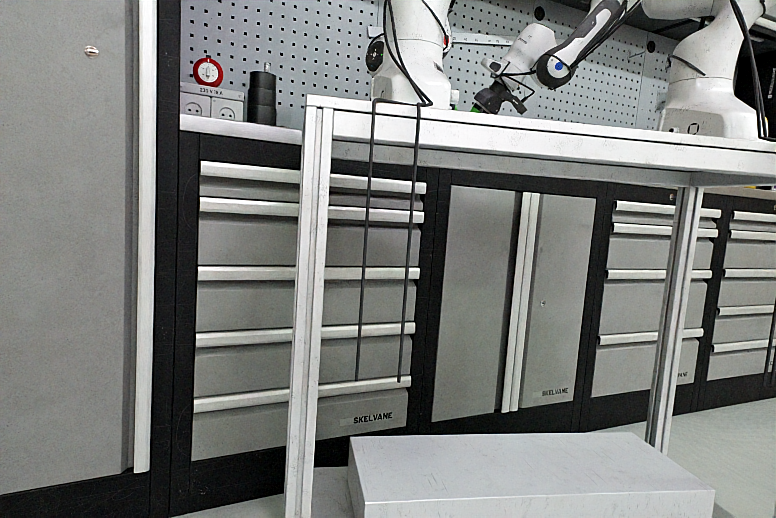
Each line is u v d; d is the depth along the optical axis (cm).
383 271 132.2
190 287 112.1
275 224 119.2
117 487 111.1
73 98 98.0
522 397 162.6
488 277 149.7
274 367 123.4
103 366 106.5
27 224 97.4
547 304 162.0
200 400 115.7
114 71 100.4
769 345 84.3
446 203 139.5
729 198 197.4
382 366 137.3
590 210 164.9
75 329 103.3
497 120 74.9
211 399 116.7
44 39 94.9
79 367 104.6
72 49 97.0
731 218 203.1
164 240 108.4
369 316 133.4
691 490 99.0
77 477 107.3
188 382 114.7
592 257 168.3
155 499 115.0
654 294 185.2
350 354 132.3
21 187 96.3
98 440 108.1
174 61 104.8
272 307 121.1
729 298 206.5
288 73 157.4
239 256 116.0
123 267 105.6
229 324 117.1
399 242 134.4
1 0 91.6
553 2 199.9
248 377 120.8
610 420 183.7
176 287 110.9
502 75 138.2
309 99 69.5
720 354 210.6
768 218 209.0
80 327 103.7
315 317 73.5
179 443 115.7
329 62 162.7
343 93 166.2
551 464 104.6
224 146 111.3
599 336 174.3
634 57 223.9
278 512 121.5
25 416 101.6
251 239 116.7
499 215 148.4
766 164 84.5
